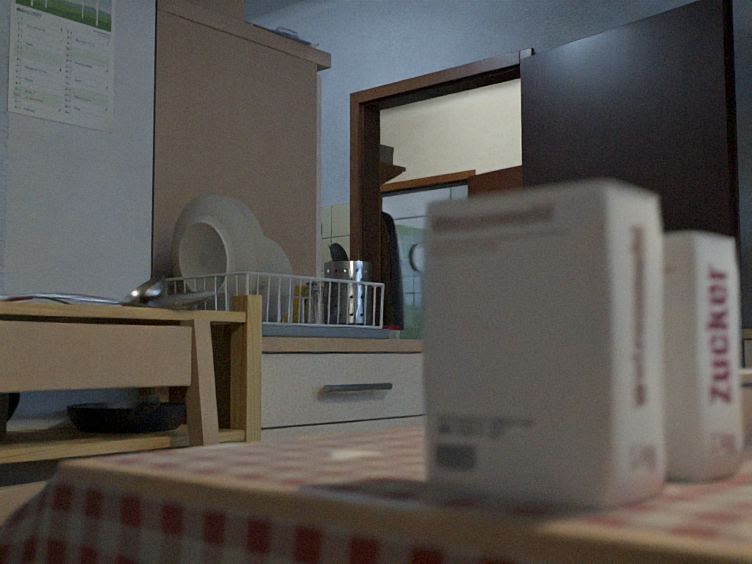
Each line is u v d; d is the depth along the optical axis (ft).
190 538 1.826
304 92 7.773
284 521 1.660
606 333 1.423
